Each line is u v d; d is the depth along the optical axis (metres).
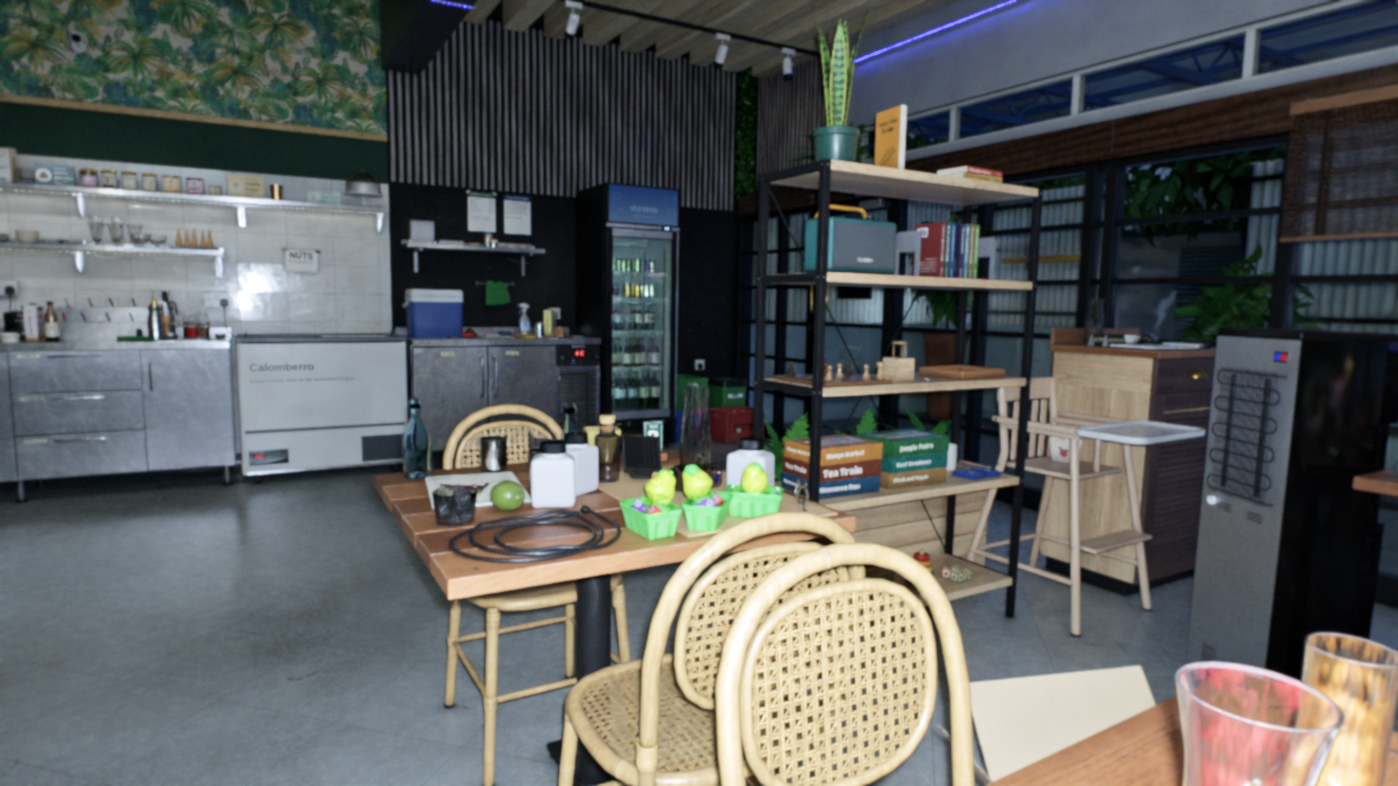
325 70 5.378
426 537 1.375
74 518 4.041
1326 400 2.089
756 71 6.099
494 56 5.928
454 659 2.204
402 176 5.683
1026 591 3.246
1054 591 3.250
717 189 7.023
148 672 2.405
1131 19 3.940
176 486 4.768
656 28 5.121
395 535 3.867
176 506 4.315
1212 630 2.377
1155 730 0.778
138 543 3.657
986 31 4.712
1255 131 3.432
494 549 1.294
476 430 2.209
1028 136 4.438
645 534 1.395
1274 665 2.173
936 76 5.068
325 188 5.461
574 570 1.269
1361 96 3.044
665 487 1.415
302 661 2.504
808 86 6.189
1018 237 7.981
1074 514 2.829
